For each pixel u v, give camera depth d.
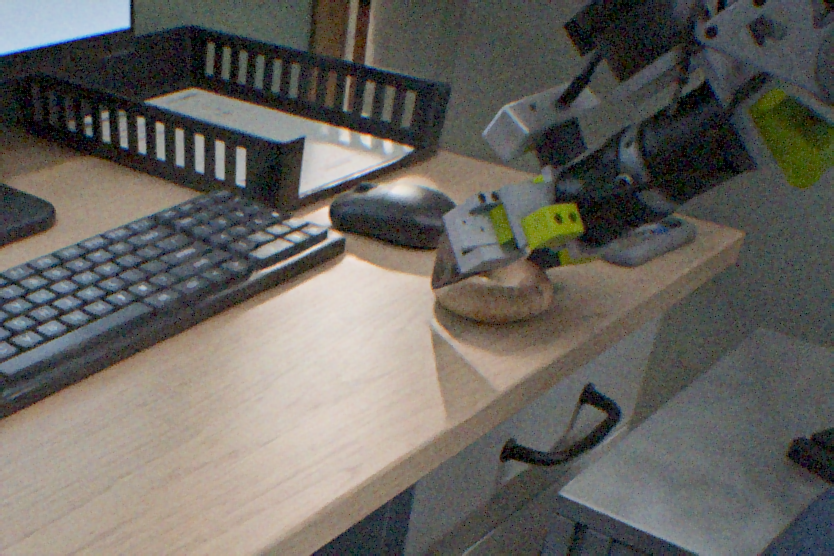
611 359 0.954
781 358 0.834
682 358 1.345
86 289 0.768
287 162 0.913
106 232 0.859
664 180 0.631
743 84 0.605
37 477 0.621
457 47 1.391
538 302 0.779
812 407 0.775
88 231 0.912
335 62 1.120
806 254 1.194
